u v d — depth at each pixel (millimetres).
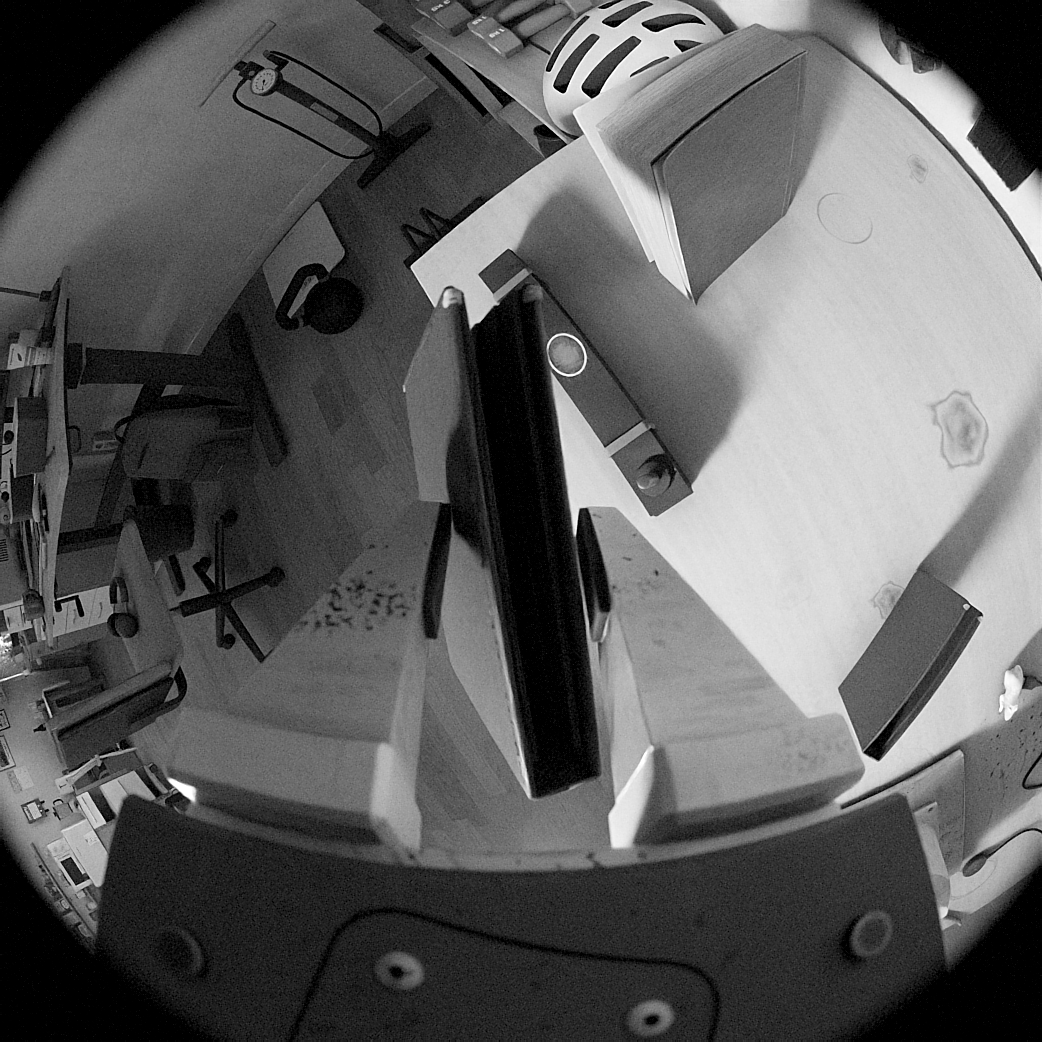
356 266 1103
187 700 1864
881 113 193
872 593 271
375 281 1084
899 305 235
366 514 1174
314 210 1118
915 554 255
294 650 65
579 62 344
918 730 258
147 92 418
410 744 66
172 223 865
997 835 206
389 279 1066
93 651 2818
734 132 136
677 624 76
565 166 312
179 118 567
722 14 279
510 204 335
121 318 1011
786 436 285
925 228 209
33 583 954
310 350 1195
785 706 60
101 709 694
